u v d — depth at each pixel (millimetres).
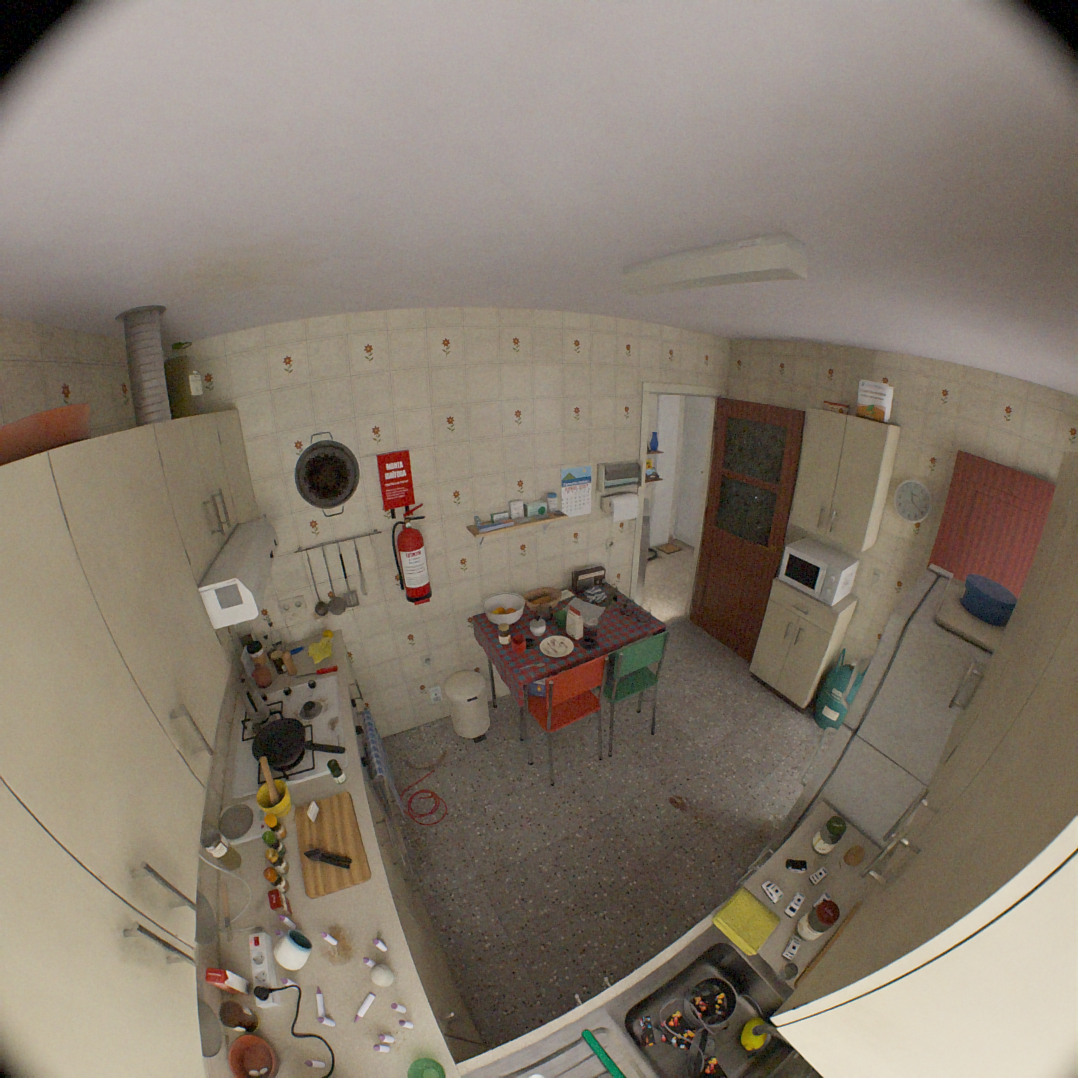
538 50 220
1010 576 1295
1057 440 960
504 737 2588
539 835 1949
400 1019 561
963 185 231
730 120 312
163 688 555
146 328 667
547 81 275
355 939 770
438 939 1410
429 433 1975
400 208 607
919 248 479
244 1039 418
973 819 227
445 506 2178
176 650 648
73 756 260
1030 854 100
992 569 1389
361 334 1604
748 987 698
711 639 3510
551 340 2089
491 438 2158
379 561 2099
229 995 520
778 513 2644
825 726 2423
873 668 940
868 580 2236
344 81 219
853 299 997
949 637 739
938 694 755
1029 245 248
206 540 949
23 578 230
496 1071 509
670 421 4723
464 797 2159
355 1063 473
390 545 2099
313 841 1005
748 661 3177
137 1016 143
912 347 1410
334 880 903
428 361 1821
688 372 2656
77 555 356
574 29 187
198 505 914
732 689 2916
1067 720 134
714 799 2083
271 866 908
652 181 532
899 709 868
